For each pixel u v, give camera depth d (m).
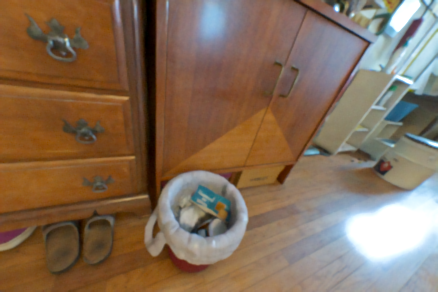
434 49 1.759
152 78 0.497
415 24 1.323
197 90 0.444
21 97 0.313
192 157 0.583
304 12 0.433
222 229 0.474
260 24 0.407
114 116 0.398
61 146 0.391
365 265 0.670
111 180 0.501
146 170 0.551
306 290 0.545
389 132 1.864
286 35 0.452
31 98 0.319
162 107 0.427
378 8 0.900
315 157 1.488
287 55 0.490
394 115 1.658
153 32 0.395
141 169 0.535
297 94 0.605
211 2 0.343
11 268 0.436
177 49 0.369
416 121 2.339
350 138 1.824
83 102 0.356
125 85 0.371
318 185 1.103
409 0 1.130
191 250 0.345
